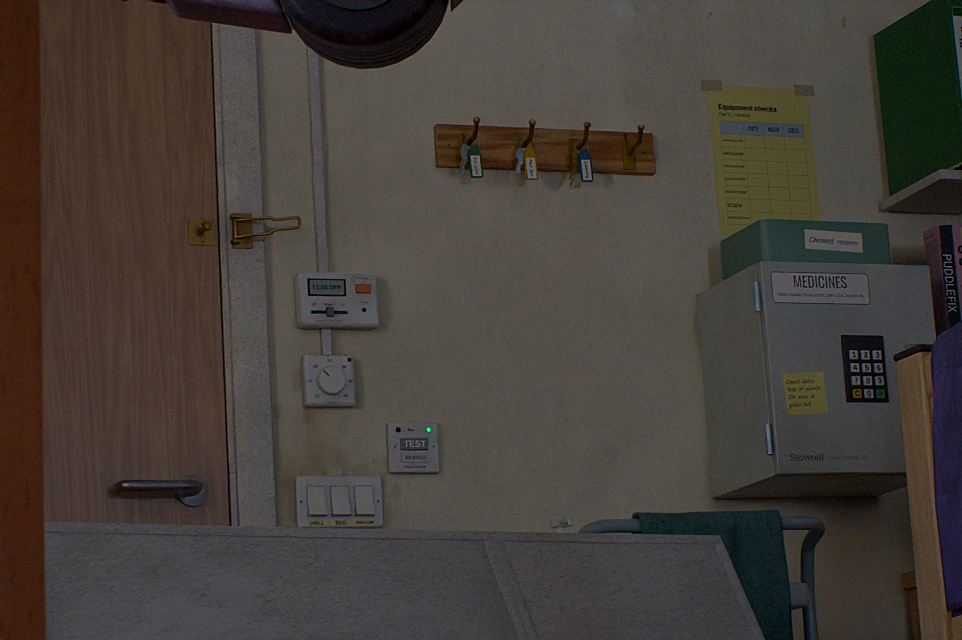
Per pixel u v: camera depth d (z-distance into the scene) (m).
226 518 4.107
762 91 4.609
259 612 3.097
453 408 4.279
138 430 4.090
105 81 4.199
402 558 3.266
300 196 4.270
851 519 4.483
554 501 4.303
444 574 3.281
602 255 4.433
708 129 4.557
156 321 4.140
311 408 4.196
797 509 4.452
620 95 4.513
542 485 4.302
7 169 0.609
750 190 4.556
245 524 4.102
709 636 3.429
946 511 2.541
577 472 4.329
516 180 4.409
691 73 4.570
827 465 4.197
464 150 4.340
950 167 4.439
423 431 4.237
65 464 4.039
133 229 4.161
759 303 4.227
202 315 4.168
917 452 2.653
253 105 4.260
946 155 4.452
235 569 3.125
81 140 4.164
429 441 4.237
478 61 4.434
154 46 4.241
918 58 4.543
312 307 4.203
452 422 4.273
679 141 4.532
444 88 4.402
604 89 4.505
